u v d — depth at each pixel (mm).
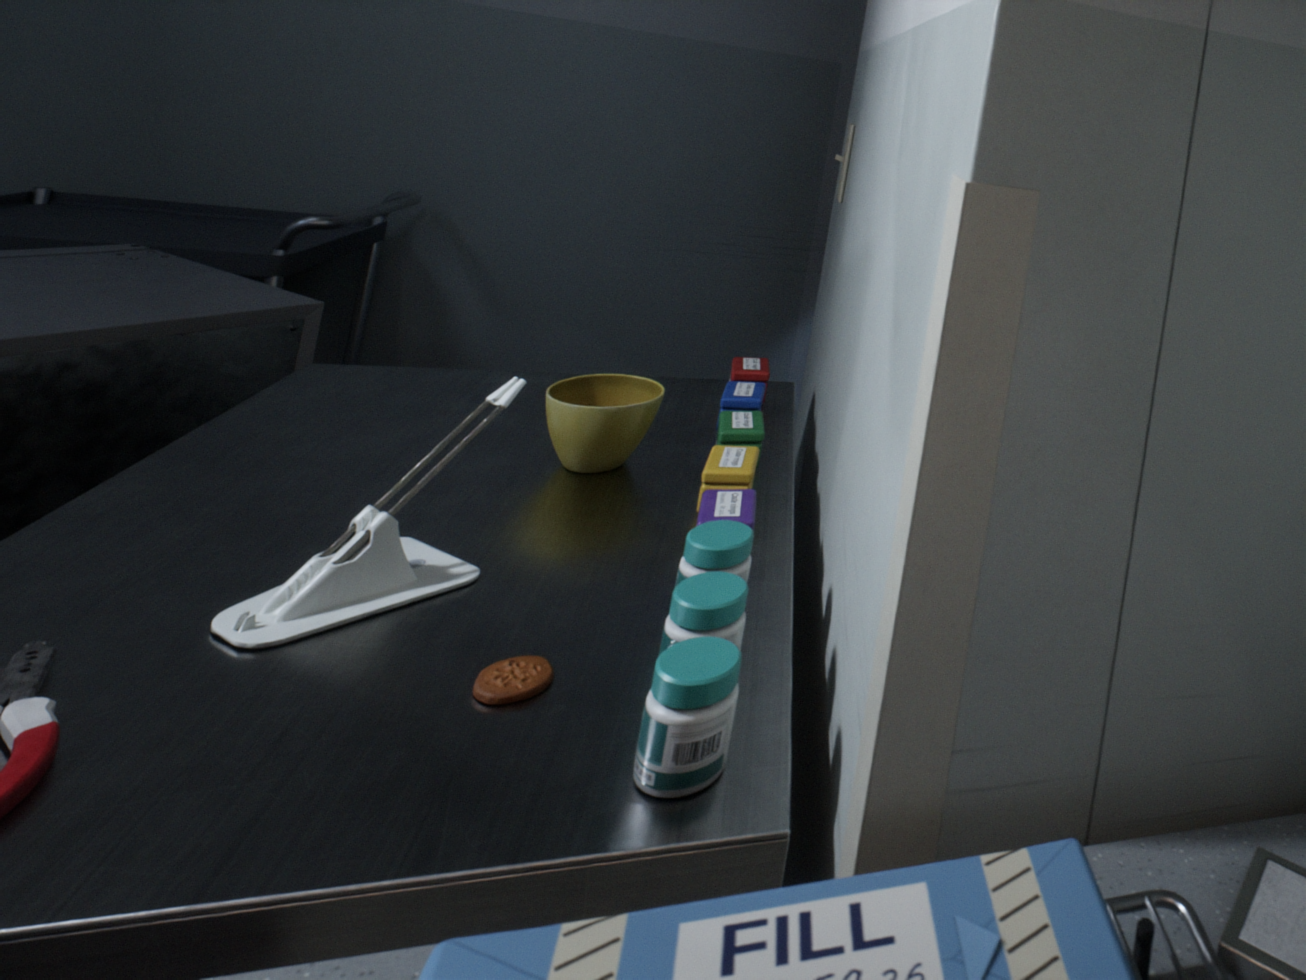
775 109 2216
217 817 433
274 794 451
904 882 326
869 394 666
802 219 2238
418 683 541
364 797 457
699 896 460
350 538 617
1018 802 458
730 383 1027
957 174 478
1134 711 481
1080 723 470
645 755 486
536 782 482
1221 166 499
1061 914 323
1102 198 474
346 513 713
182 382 1102
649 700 495
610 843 452
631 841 454
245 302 1185
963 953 302
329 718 504
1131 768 480
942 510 443
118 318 1062
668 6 2132
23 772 428
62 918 377
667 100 2131
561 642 598
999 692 455
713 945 292
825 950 296
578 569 685
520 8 2025
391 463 805
